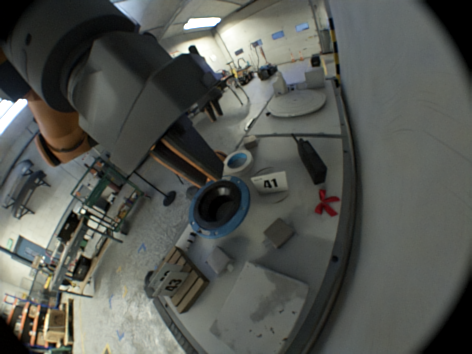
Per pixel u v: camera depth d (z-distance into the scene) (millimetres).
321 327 128
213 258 253
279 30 3790
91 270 1209
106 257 1606
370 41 97
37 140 94
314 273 169
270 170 376
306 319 122
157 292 192
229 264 241
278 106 549
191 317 195
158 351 453
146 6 1403
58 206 2121
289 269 195
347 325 76
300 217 250
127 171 94
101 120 60
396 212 85
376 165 164
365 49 128
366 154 221
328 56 3267
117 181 3629
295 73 3028
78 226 1156
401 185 84
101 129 65
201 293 228
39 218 1603
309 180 292
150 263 1130
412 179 65
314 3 2113
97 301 994
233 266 248
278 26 3643
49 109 67
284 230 226
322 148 328
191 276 244
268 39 4394
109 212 2939
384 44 66
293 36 3748
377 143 160
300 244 216
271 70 3756
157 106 52
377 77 120
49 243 1760
